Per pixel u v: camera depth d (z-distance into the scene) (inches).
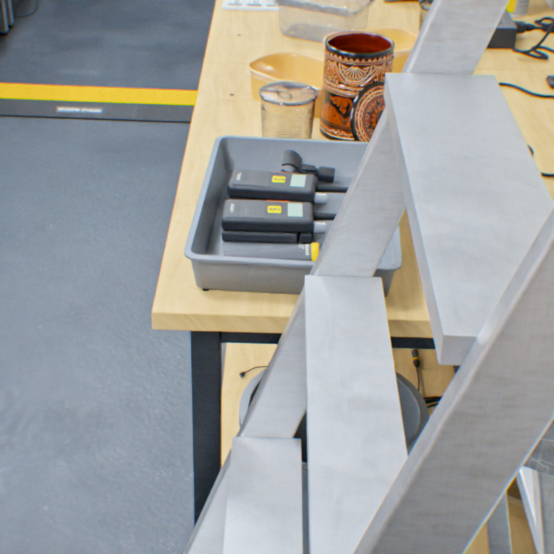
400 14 81.40
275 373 44.06
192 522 76.89
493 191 28.91
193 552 49.83
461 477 23.96
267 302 45.28
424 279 25.88
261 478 43.68
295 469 44.21
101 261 108.98
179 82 154.09
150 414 87.50
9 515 77.15
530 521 31.31
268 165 56.15
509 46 74.62
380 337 37.75
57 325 98.57
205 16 181.39
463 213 27.74
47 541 75.02
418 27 78.73
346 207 39.78
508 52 74.25
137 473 81.27
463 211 27.84
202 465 50.55
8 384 90.60
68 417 86.93
